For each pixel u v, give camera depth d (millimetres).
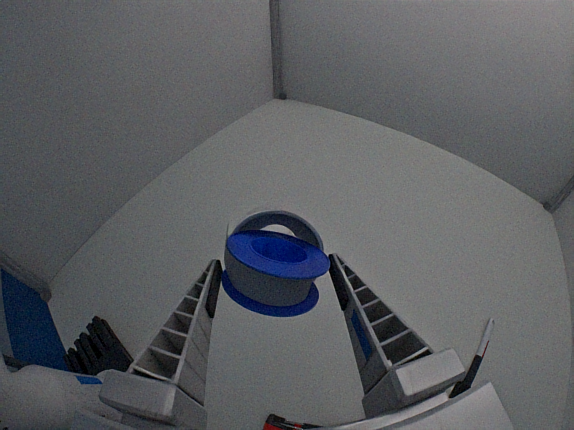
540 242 440
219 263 111
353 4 560
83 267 438
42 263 364
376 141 770
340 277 101
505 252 439
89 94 358
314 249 125
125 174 555
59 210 391
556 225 467
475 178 643
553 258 392
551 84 305
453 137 696
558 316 272
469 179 639
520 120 467
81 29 251
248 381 309
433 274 427
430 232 502
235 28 631
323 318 385
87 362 257
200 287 92
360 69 742
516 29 290
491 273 406
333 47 731
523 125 468
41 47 192
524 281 371
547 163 460
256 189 611
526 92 395
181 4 422
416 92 677
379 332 76
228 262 112
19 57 156
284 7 686
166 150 659
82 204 454
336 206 565
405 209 554
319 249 126
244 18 633
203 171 671
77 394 133
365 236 503
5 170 224
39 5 127
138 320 368
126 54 388
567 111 303
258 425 255
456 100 599
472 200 572
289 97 1024
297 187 612
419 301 390
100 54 329
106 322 348
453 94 592
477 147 651
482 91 512
